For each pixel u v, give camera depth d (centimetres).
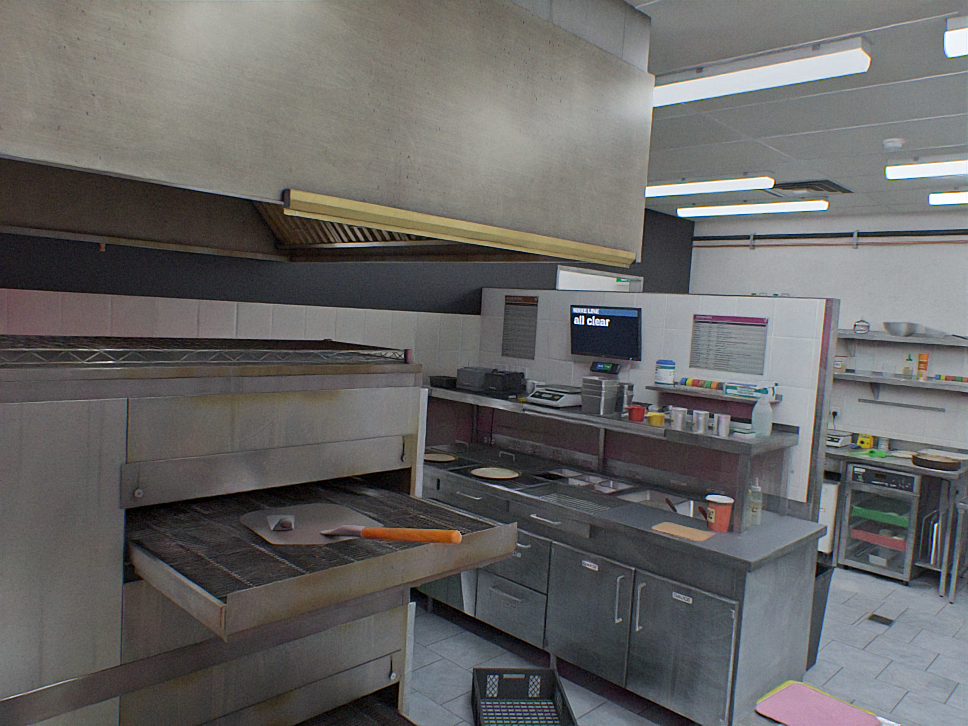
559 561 359.5
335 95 158.4
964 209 564.4
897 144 376.0
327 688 211.8
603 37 227.6
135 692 171.8
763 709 177.8
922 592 529.2
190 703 182.1
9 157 118.7
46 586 155.8
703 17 242.9
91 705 164.9
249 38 143.3
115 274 340.6
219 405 179.9
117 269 341.0
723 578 304.5
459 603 409.2
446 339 496.3
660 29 255.1
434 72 177.7
